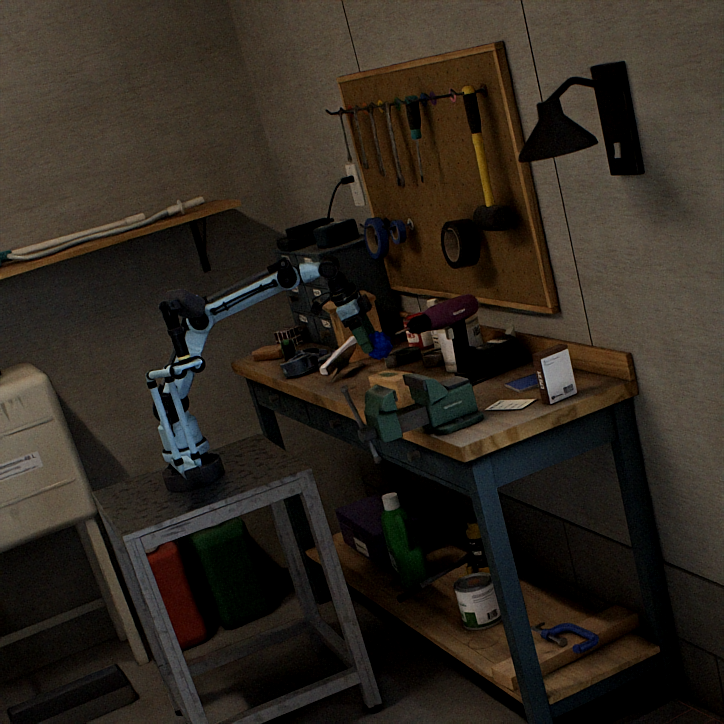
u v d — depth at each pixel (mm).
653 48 2300
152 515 3202
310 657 3955
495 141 2882
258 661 4021
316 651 3929
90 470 4300
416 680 3646
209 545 4177
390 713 3506
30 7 3834
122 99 4022
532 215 2870
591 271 2787
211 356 4374
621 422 2837
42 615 4361
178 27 4035
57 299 4103
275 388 3685
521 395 2890
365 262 3691
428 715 3445
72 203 4042
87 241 3973
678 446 2754
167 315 2796
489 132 2890
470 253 3100
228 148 4207
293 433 4580
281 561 4694
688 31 2198
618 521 3127
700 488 2742
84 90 3965
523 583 3576
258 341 4432
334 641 3674
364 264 3692
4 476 3833
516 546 3722
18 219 3985
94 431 4270
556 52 2574
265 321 4423
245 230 4307
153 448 4373
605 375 2875
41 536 3942
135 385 4288
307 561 4246
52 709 3972
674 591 3004
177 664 3265
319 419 3524
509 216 2894
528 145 2404
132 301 4208
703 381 2576
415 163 3284
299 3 3590
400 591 3733
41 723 3854
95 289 4146
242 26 4047
